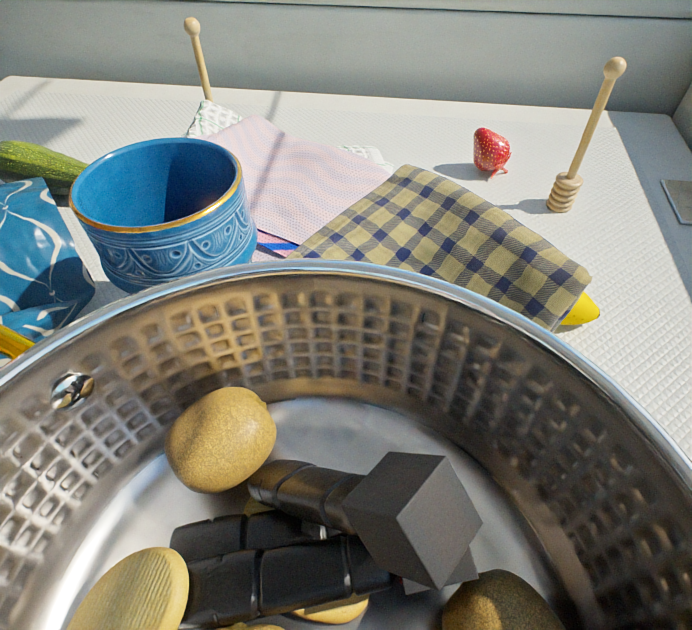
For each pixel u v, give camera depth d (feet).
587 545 0.586
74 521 0.664
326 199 1.088
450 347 0.637
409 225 0.972
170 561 0.547
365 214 1.018
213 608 0.533
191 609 0.535
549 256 0.822
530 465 0.655
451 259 0.909
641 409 0.456
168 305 0.588
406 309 0.623
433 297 0.581
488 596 0.513
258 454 0.655
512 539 0.684
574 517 0.599
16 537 0.573
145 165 0.812
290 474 0.615
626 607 0.520
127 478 0.724
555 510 0.642
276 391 0.808
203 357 0.690
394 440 0.789
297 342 0.719
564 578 0.628
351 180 1.119
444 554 0.411
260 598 0.532
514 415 0.628
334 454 0.776
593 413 0.501
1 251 0.941
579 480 0.566
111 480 0.706
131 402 0.666
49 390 0.545
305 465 0.629
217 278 0.589
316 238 1.016
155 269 0.692
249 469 0.655
